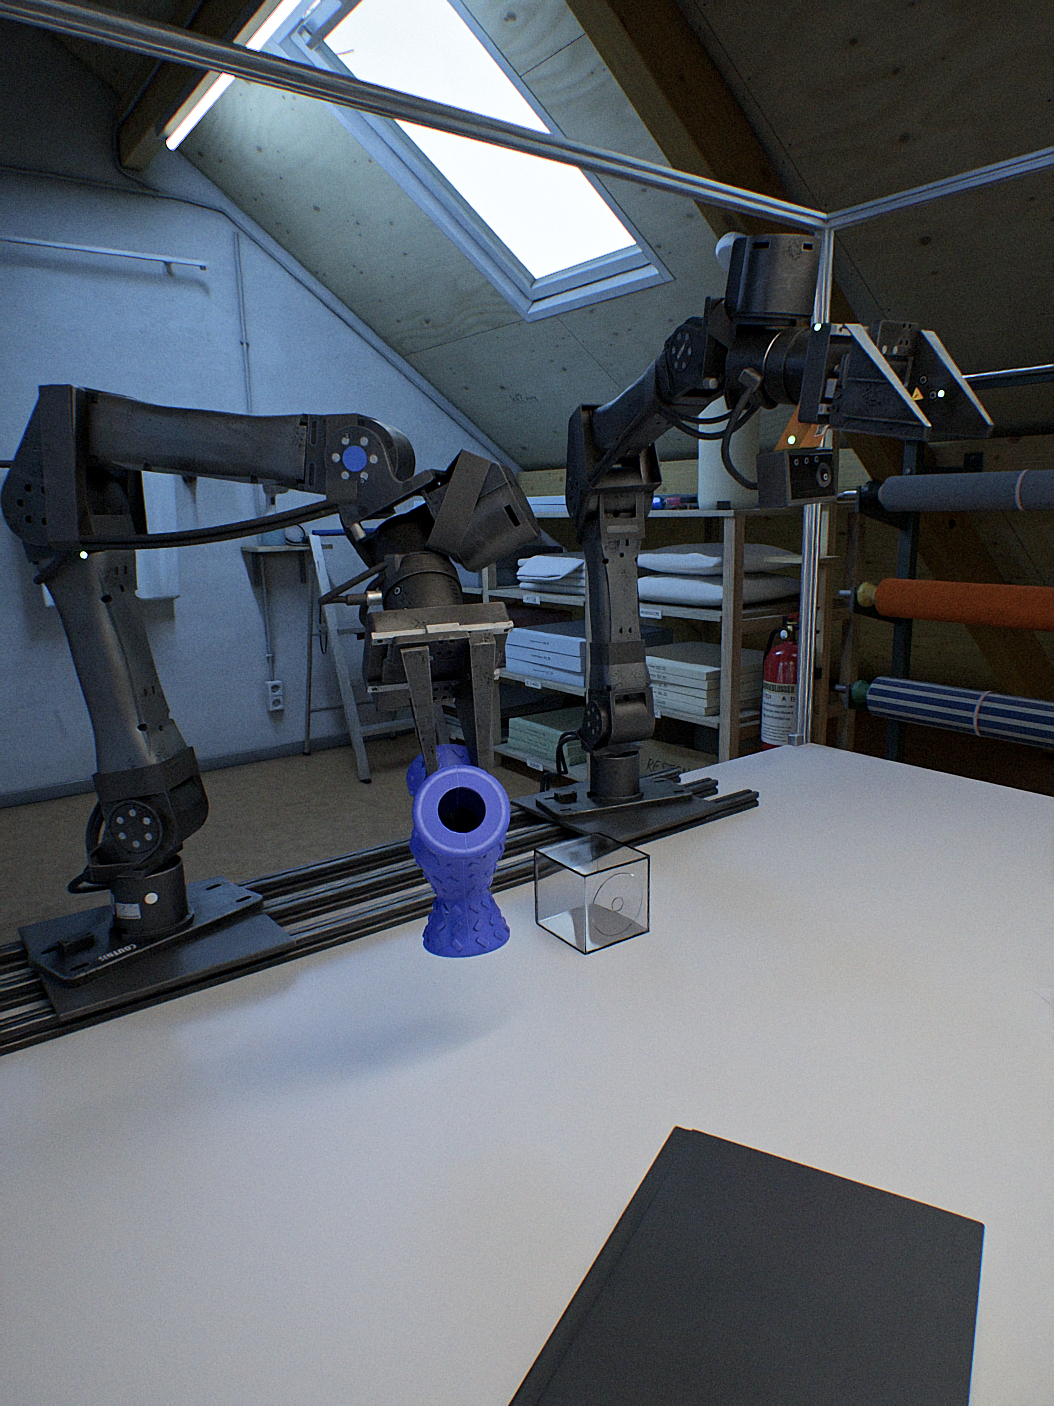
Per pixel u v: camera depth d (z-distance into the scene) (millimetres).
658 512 2941
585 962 788
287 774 3954
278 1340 433
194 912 819
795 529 3970
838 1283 410
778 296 722
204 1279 469
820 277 1330
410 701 672
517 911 891
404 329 4025
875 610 2632
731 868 984
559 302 3289
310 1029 695
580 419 1010
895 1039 665
